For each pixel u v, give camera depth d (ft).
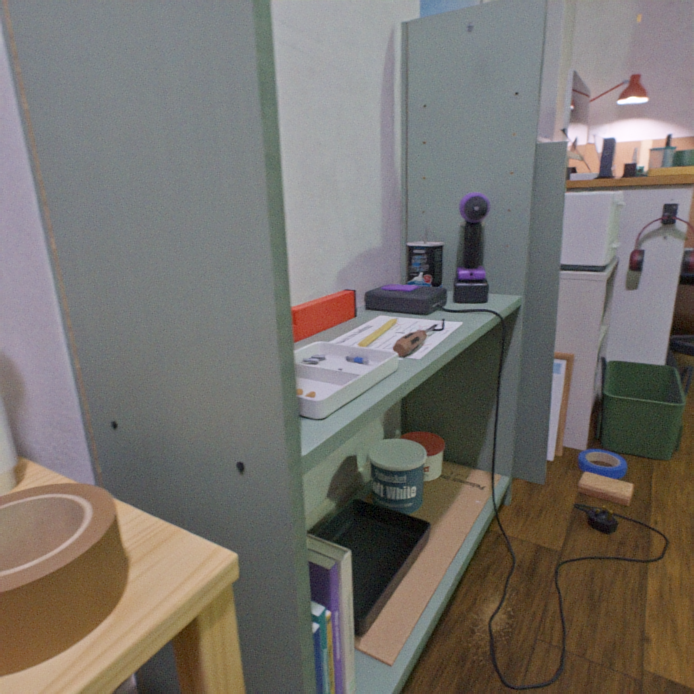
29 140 1.457
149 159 1.218
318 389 1.771
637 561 3.202
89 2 1.183
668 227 5.095
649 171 5.039
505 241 3.313
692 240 8.335
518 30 2.952
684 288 8.501
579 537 3.449
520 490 4.019
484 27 3.042
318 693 1.779
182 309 1.303
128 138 1.237
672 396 4.859
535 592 2.985
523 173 3.145
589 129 8.836
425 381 3.912
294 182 2.675
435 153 3.399
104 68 1.216
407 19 3.510
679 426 4.288
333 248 3.077
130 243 1.342
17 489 1.337
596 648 2.606
